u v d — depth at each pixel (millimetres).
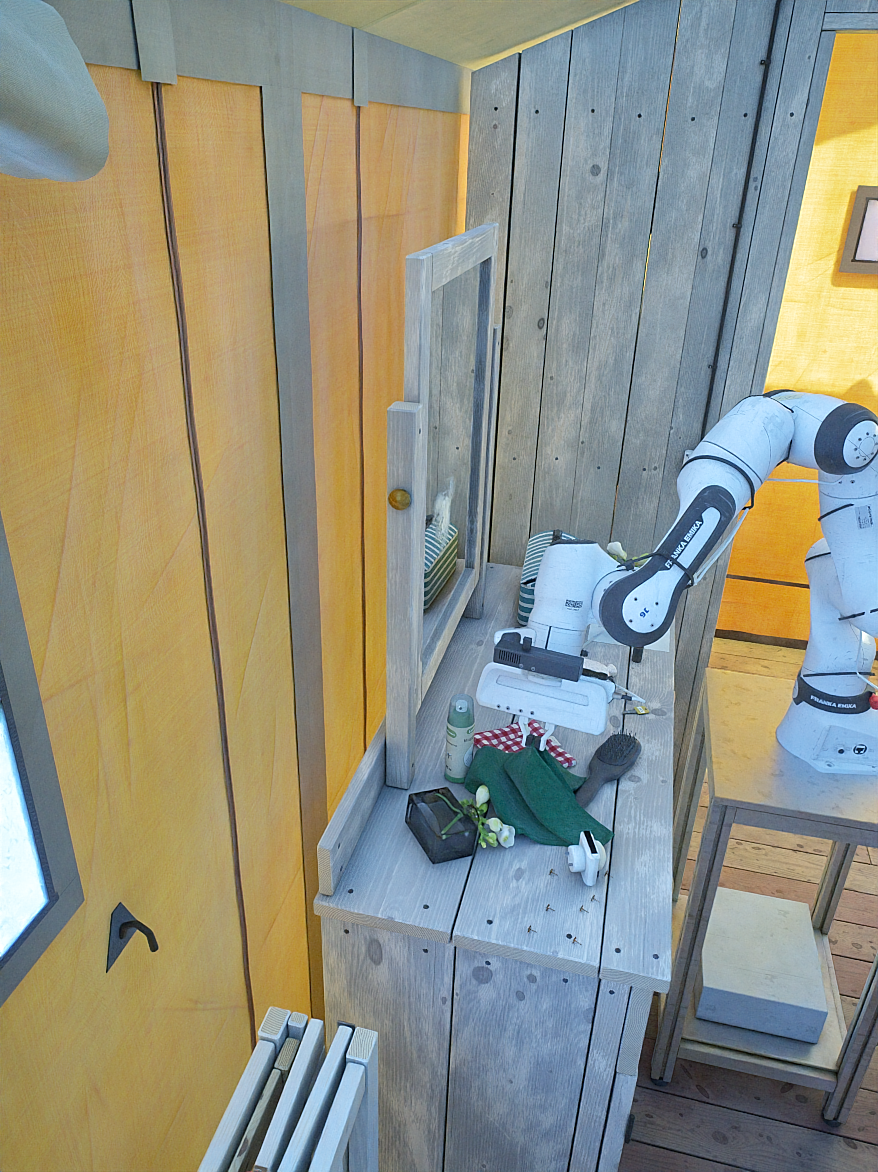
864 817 1469
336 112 1175
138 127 748
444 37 1446
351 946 1234
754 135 1661
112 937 884
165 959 1011
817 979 1822
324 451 1308
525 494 2103
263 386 1066
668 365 1892
